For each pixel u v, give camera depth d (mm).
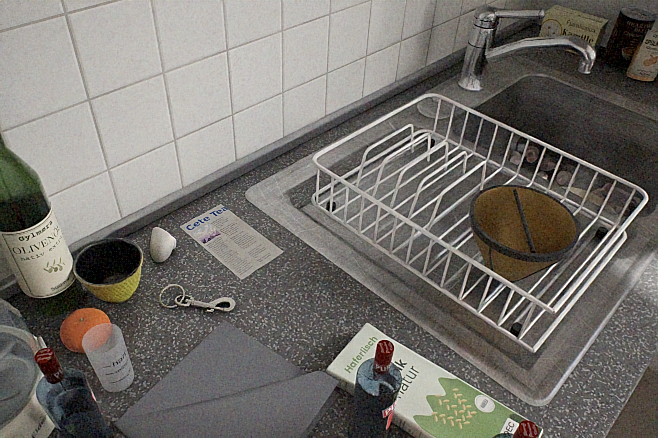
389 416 486
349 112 978
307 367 600
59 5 541
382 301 675
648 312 679
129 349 607
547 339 643
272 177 846
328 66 898
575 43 905
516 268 631
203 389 572
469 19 1160
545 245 683
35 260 571
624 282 711
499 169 873
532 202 695
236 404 546
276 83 828
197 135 765
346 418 557
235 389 574
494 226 710
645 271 733
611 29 1267
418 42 1060
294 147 914
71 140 626
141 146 704
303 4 786
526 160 1218
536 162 1196
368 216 800
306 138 924
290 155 899
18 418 476
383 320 653
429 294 692
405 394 557
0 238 548
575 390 592
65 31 558
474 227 635
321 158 893
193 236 746
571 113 1157
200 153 786
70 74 586
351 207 813
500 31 1276
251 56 764
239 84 774
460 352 620
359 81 982
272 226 769
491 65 1181
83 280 605
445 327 646
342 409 564
